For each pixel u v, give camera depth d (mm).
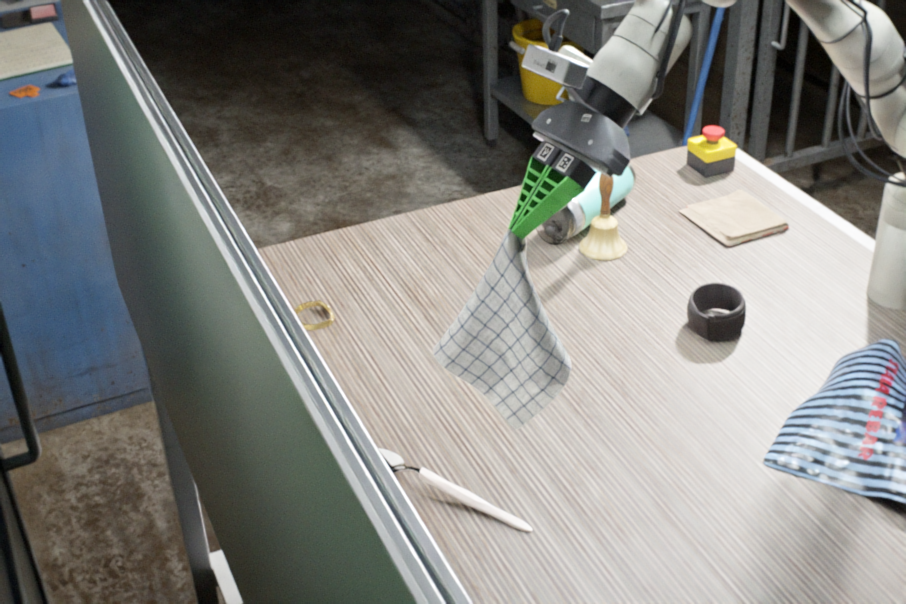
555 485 1535
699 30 3581
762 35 3531
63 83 2678
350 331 1847
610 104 1216
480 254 2029
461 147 4395
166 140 1061
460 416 1661
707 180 2231
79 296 2912
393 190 4125
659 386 1703
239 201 4096
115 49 1261
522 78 4098
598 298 1902
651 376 1724
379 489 669
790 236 2047
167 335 1412
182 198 1008
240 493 1135
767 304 1871
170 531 2739
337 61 5158
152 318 1541
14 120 2629
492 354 1329
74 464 2950
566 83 1166
